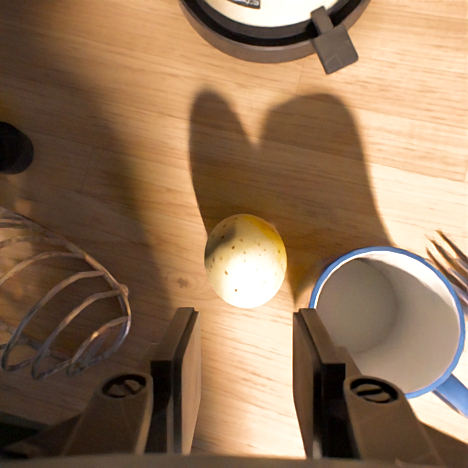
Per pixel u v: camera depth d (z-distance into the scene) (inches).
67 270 13.11
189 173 13.13
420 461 2.50
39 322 13.00
